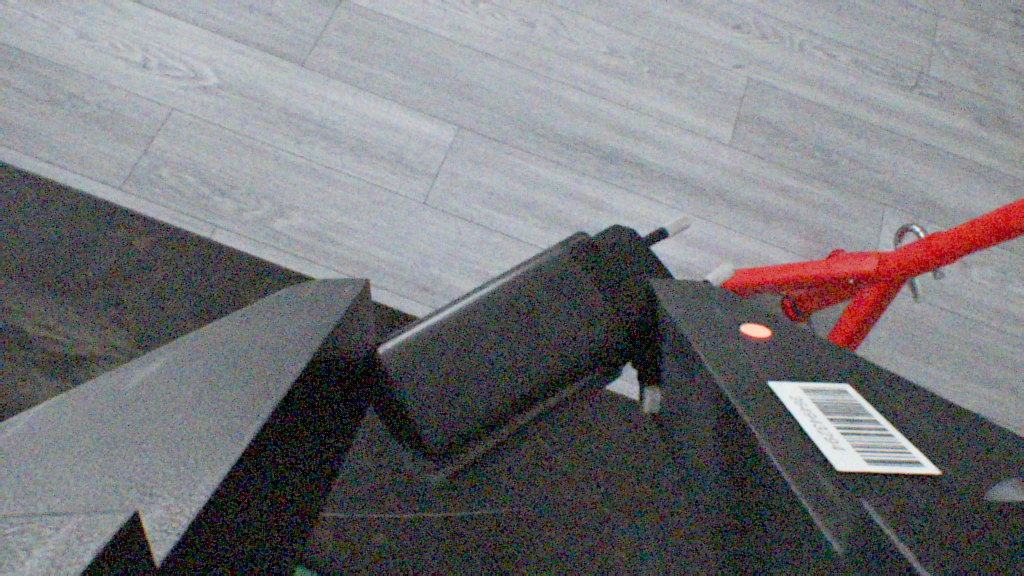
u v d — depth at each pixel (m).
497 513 0.227
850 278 0.861
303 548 0.076
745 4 1.272
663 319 0.101
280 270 0.246
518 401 0.093
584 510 0.231
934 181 1.190
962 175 1.202
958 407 0.070
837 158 1.181
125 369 0.075
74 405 0.067
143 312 0.234
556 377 0.096
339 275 0.996
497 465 0.232
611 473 0.236
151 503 0.051
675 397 0.093
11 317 0.229
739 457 0.067
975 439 0.063
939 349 1.082
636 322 0.102
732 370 0.077
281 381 0.072
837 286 0.899
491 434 0.092
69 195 0.245
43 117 1.019
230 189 1.019
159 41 1.087
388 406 0.091
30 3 1.080
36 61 1.048
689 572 0.229
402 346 0.095
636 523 0.232
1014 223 0.626
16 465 0.056
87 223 0.242
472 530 0.224
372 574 0.216
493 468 0.232
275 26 1.124
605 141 1.132
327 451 0.085
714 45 1.230
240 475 0.058
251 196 1.019
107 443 0.060
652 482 0.237
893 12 1.312
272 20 1.127
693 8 1.253
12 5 1.075
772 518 0.059
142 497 0.052
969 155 1.219
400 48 1.141
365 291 0.107
